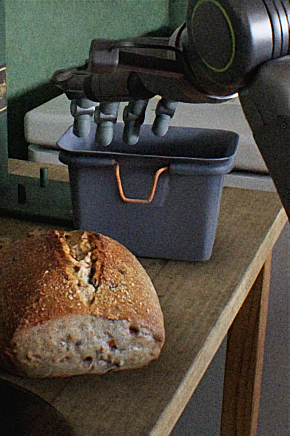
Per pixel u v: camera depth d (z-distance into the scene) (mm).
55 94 1832
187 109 1484
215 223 1077
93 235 873
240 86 610
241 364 1284
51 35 1790
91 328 771
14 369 773
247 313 1265
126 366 788
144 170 1018
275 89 536
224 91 606
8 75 1629
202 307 928
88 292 790
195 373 818
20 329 763
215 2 551
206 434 1451
